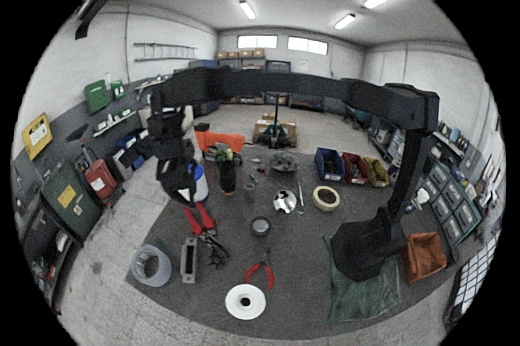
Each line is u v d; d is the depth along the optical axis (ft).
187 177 0.666
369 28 4.997
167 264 0.880
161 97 0.461
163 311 1.929
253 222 1.214
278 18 8.321
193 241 1.068
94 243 2.606
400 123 0.265
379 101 0.274
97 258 2.250
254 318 0.684
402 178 0.534
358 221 1.309
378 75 9.212
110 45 2.286
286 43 12.372
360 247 0.876
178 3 3.642
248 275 0.937
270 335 0.571
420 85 4.198
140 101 6.298
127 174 5.526
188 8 4.803
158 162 0.640
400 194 0.564
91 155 3.815
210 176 1.881
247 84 0.403
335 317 0.622
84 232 2.513
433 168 1.363
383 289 0.691
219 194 1.638
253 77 0.385
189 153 0.729
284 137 7.593
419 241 0.933
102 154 4.560
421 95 0.199
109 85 3.697
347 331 0.491
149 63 5.778
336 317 0.620
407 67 4.806
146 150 0.602
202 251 1.094
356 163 2.139
